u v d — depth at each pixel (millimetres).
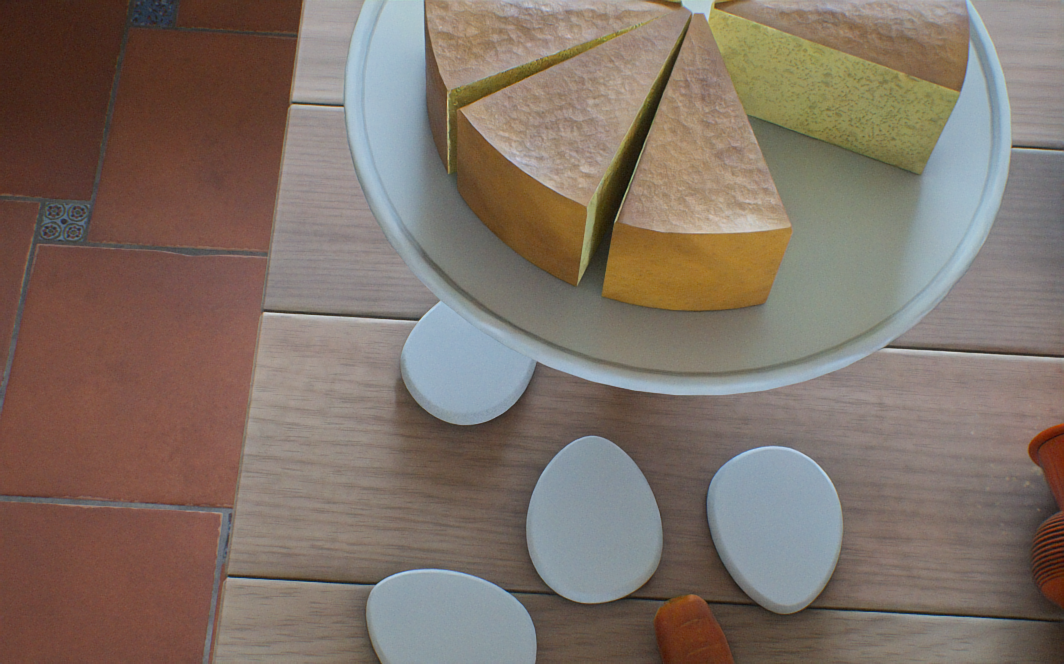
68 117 1871
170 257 1792
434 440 710
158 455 1683
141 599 1612
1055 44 827
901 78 617
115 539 1639
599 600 672
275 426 709
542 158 590
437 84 613
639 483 694
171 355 1737
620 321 628
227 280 1782
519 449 710
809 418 723
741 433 718
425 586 668
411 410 716
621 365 619
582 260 617
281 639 666
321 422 711
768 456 703
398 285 744
